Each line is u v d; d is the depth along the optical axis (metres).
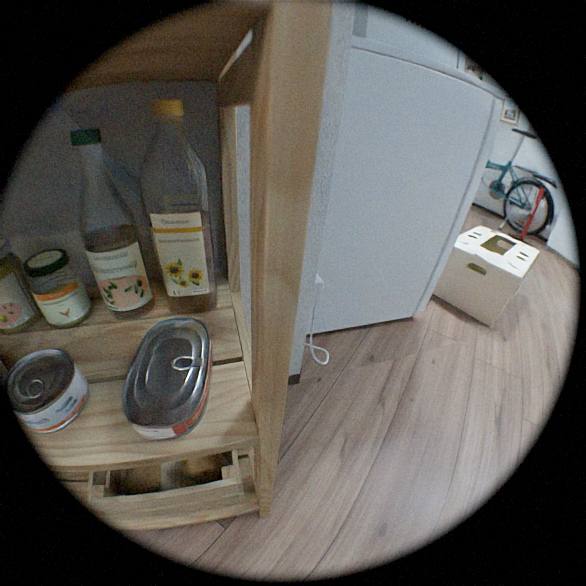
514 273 0.903
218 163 0.380
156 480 0.418
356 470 0.578
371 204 0.667
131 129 0.321
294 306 0.152
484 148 0.655
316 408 0.711
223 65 0.194
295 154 0.103
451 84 0.528
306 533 0.467
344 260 0.752
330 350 0.890
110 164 0.333
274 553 0.431
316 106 0.094
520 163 2.152
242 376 0.303
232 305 0.410
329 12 0.075
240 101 0.159
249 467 0.490
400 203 0.690
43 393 0.217
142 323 0.362
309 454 0.607
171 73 0.231
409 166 0.631
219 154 0.352
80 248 0.390
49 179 0.320
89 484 0.327
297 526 0.477
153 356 0.287
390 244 0.765
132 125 0.318
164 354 0.291
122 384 0.279
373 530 0.470
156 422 0.225
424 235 0.783
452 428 0.667
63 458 0.202
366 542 0.450
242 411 0.267
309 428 0.662
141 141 0.333
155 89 0.302
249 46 0.119
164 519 0.396
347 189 0.624
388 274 0.838
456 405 0.728
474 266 1.443
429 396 0.754
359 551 0.434
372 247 0.753
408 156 0.614
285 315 0.155
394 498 0.525
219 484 0.358
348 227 0.690
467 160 0.664
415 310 1.011
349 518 0.492
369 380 0.797
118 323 0.358
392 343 0.934
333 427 0.667
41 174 0.312
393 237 0.753
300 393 0.747
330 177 0.441
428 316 1.075
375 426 0.673
